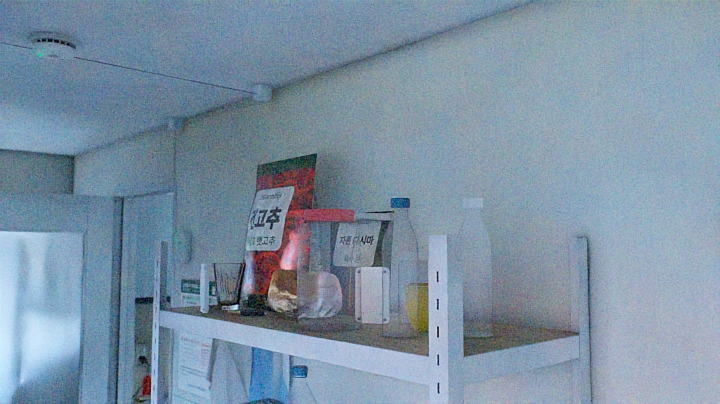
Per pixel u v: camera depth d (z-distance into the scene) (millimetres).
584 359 1135
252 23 1419
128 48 1598
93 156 3243
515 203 1301
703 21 1044
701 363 1018
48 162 3377
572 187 1207
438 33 1484
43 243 2754
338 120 1753
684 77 1062
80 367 2809
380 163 1615
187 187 2425
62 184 3420
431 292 902
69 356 2797
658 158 1087
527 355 1013
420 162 1509
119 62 1719
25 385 2674
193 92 2050
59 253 2794
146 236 3384
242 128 2140
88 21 1408
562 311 1208
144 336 3685
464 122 1414
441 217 1450
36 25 1433
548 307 1231
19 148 3213
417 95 1529
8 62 1720
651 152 1097
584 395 1127
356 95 1700
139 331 3667
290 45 1573
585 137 1192
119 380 2949
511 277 1299
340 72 1757
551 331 1175
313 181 1543
